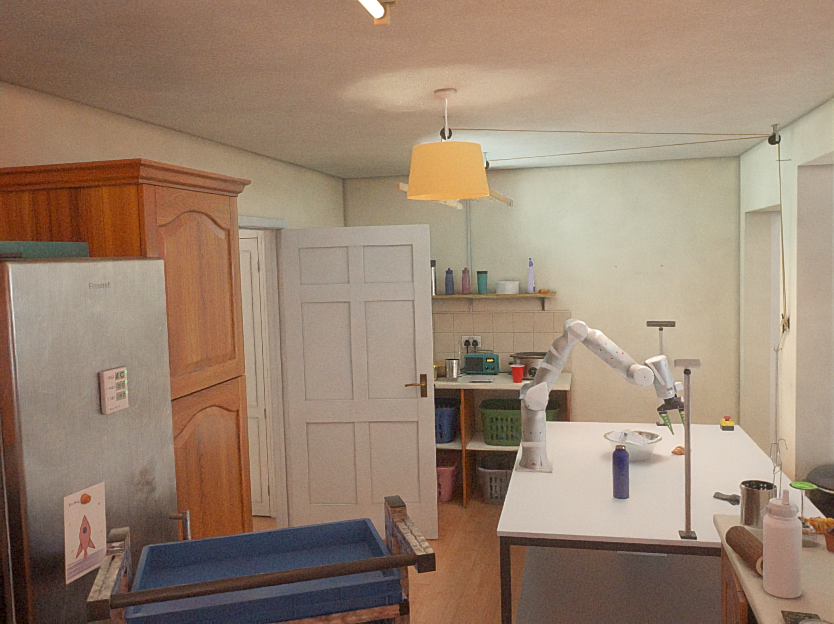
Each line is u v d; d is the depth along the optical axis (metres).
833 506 3.402
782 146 3.929
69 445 1.739
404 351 4.560
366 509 4.638
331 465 4.645
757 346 4.956
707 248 5.132
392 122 3.373
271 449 5.075
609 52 2.285
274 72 2.405
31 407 1.623
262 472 5.106
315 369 4.604
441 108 3.083
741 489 2.294
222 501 2.606
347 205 5.732
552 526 2.915
